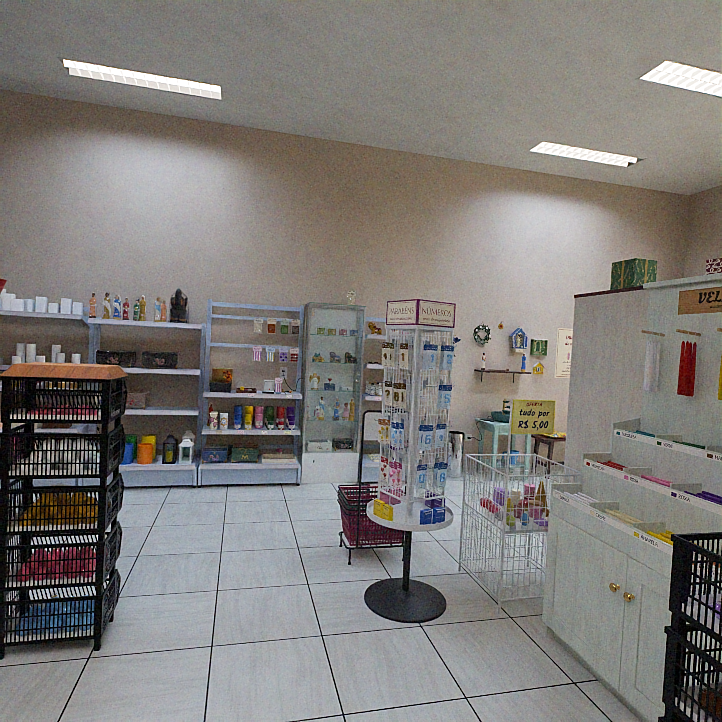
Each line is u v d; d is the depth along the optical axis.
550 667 2.151
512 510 2.868
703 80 3.655
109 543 2.187
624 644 1.875
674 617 1.205
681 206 6.138
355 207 5.136
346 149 5.088
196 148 4.735
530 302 5.680
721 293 2.063
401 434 2.497
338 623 2.408
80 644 2.145
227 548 3.206
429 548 3.372
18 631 2.061
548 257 5.713
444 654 2.205
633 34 3.170
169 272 4.722
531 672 2.111
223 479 4.519
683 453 2.032
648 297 2.508
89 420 2.058
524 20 3.089
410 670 2.084
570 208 5.757
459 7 3.002
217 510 3.906
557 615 2.278
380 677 2.030
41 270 4.458
